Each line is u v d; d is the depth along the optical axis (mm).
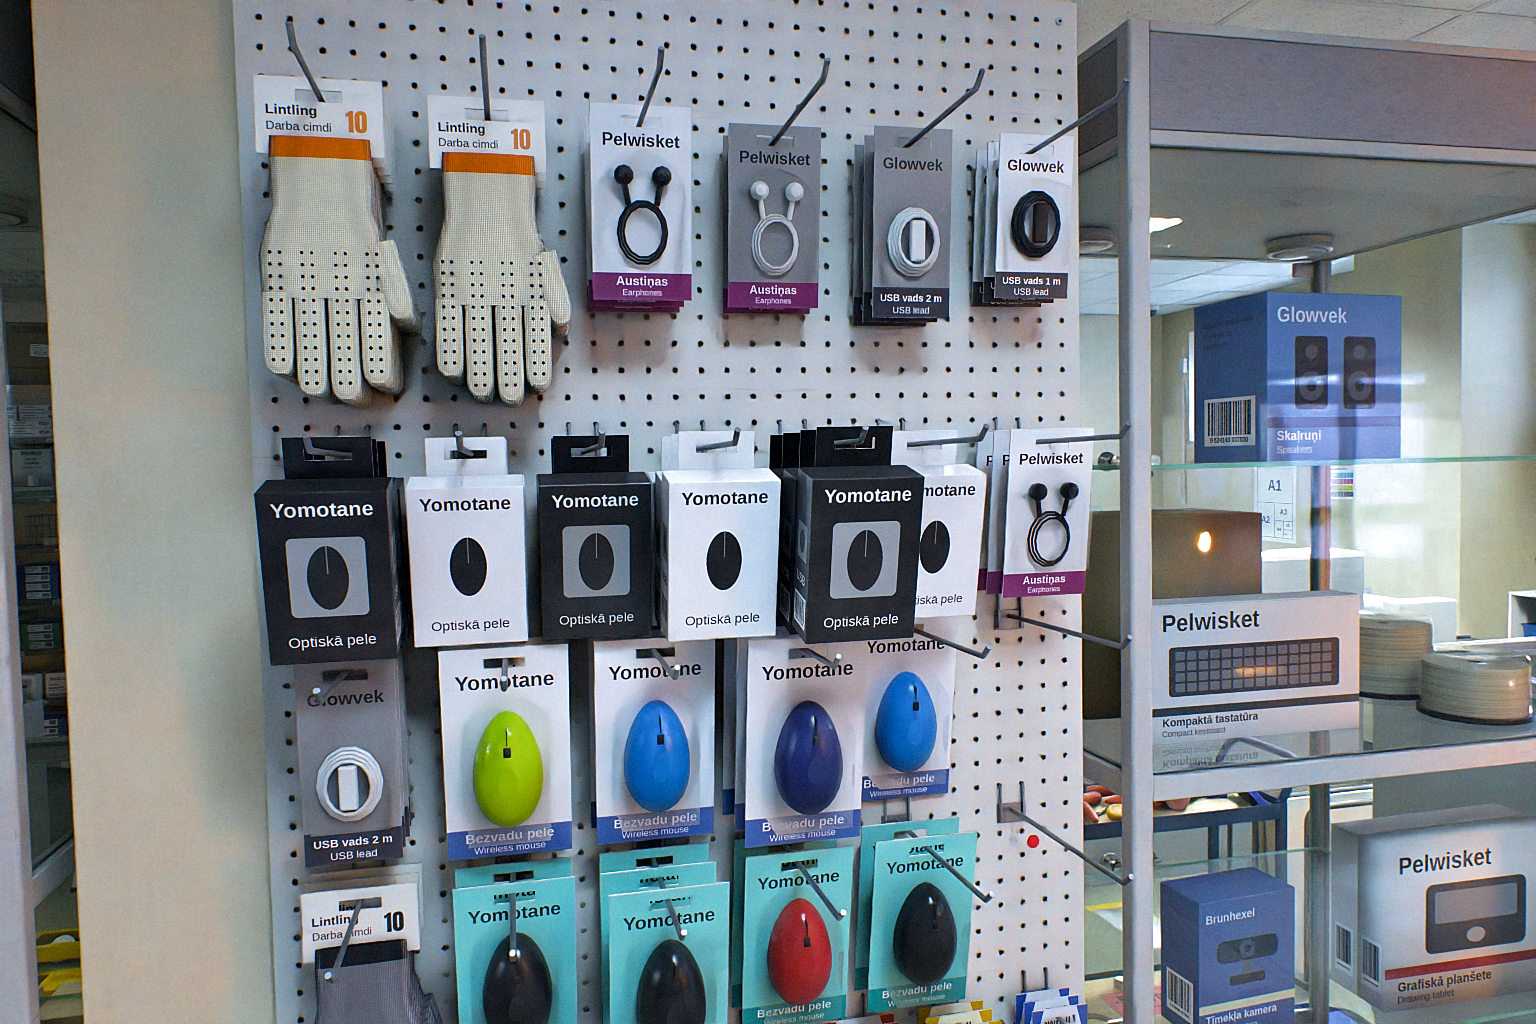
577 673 989
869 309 1004
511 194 865
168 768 929
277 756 932
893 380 1048
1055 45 1073
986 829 1090
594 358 981
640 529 877
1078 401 1095
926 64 1043
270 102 806
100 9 894
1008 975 1103
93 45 894
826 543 812
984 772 1087
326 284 813
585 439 888
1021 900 1124
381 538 785
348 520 776
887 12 1032
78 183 896
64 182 893
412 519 835
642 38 979
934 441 934
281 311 806
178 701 929
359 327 831
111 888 923
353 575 787
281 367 809
